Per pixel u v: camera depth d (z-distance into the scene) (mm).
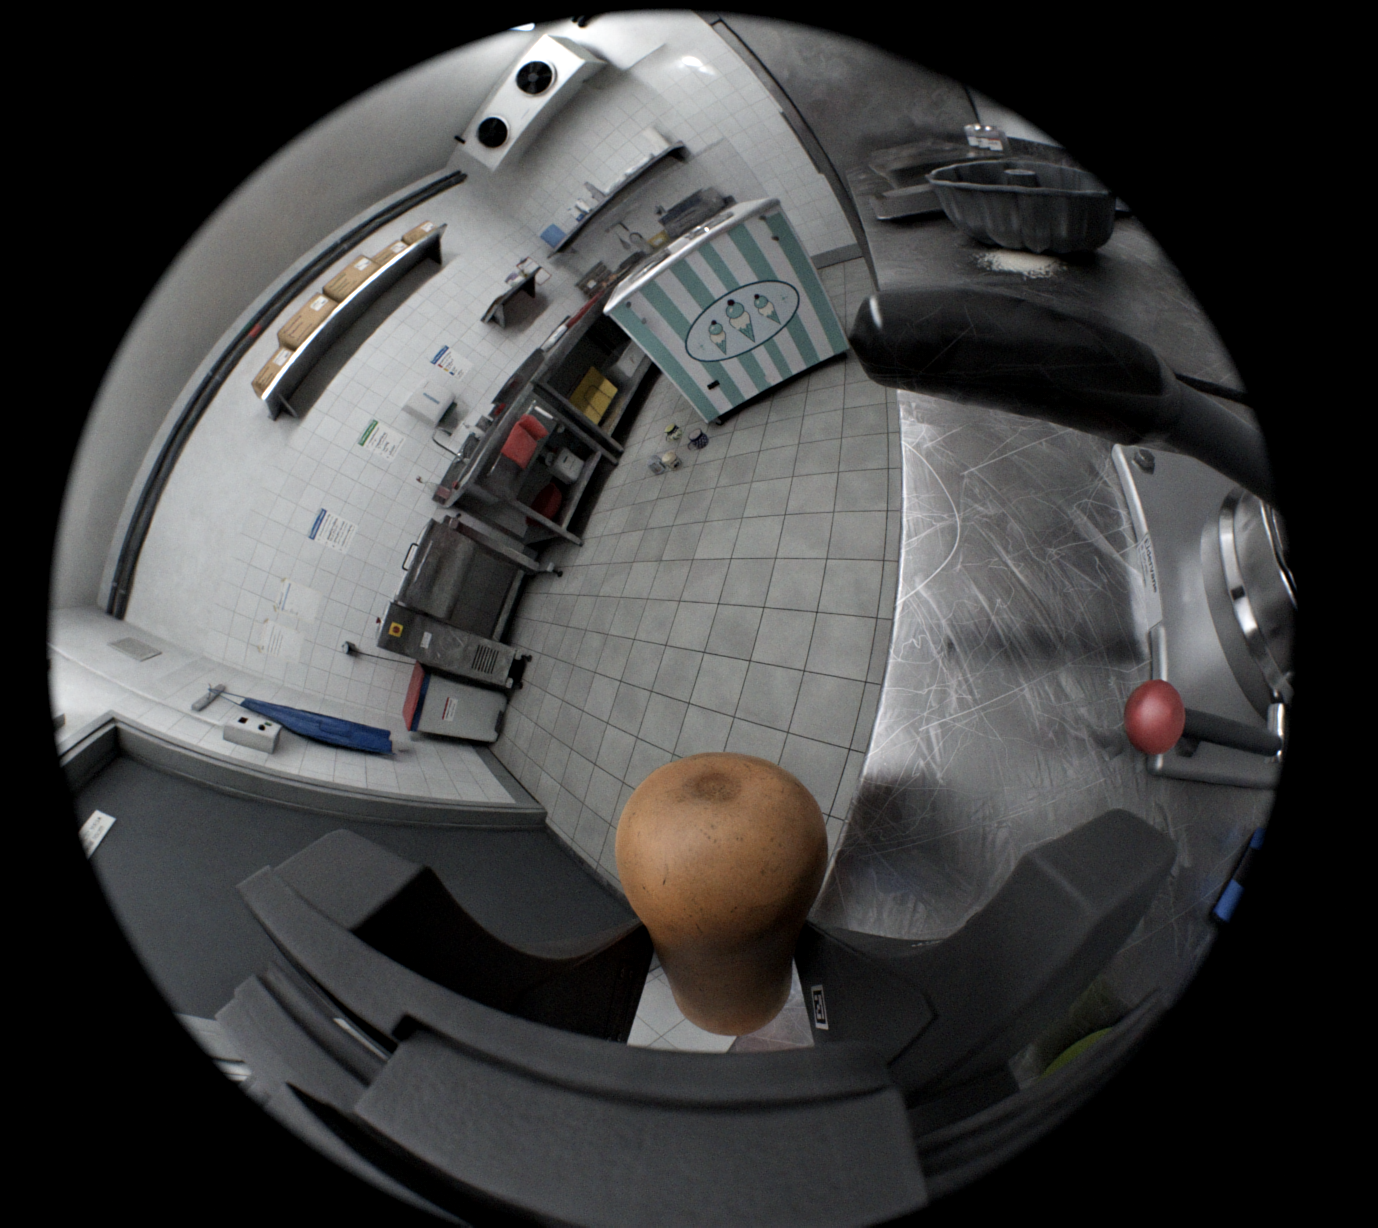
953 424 165
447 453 1956
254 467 970
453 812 1219
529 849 1322
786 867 59
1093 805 72
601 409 2307
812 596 1115
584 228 1755
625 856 71
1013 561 129
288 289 642
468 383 1920
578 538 2164
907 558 171
